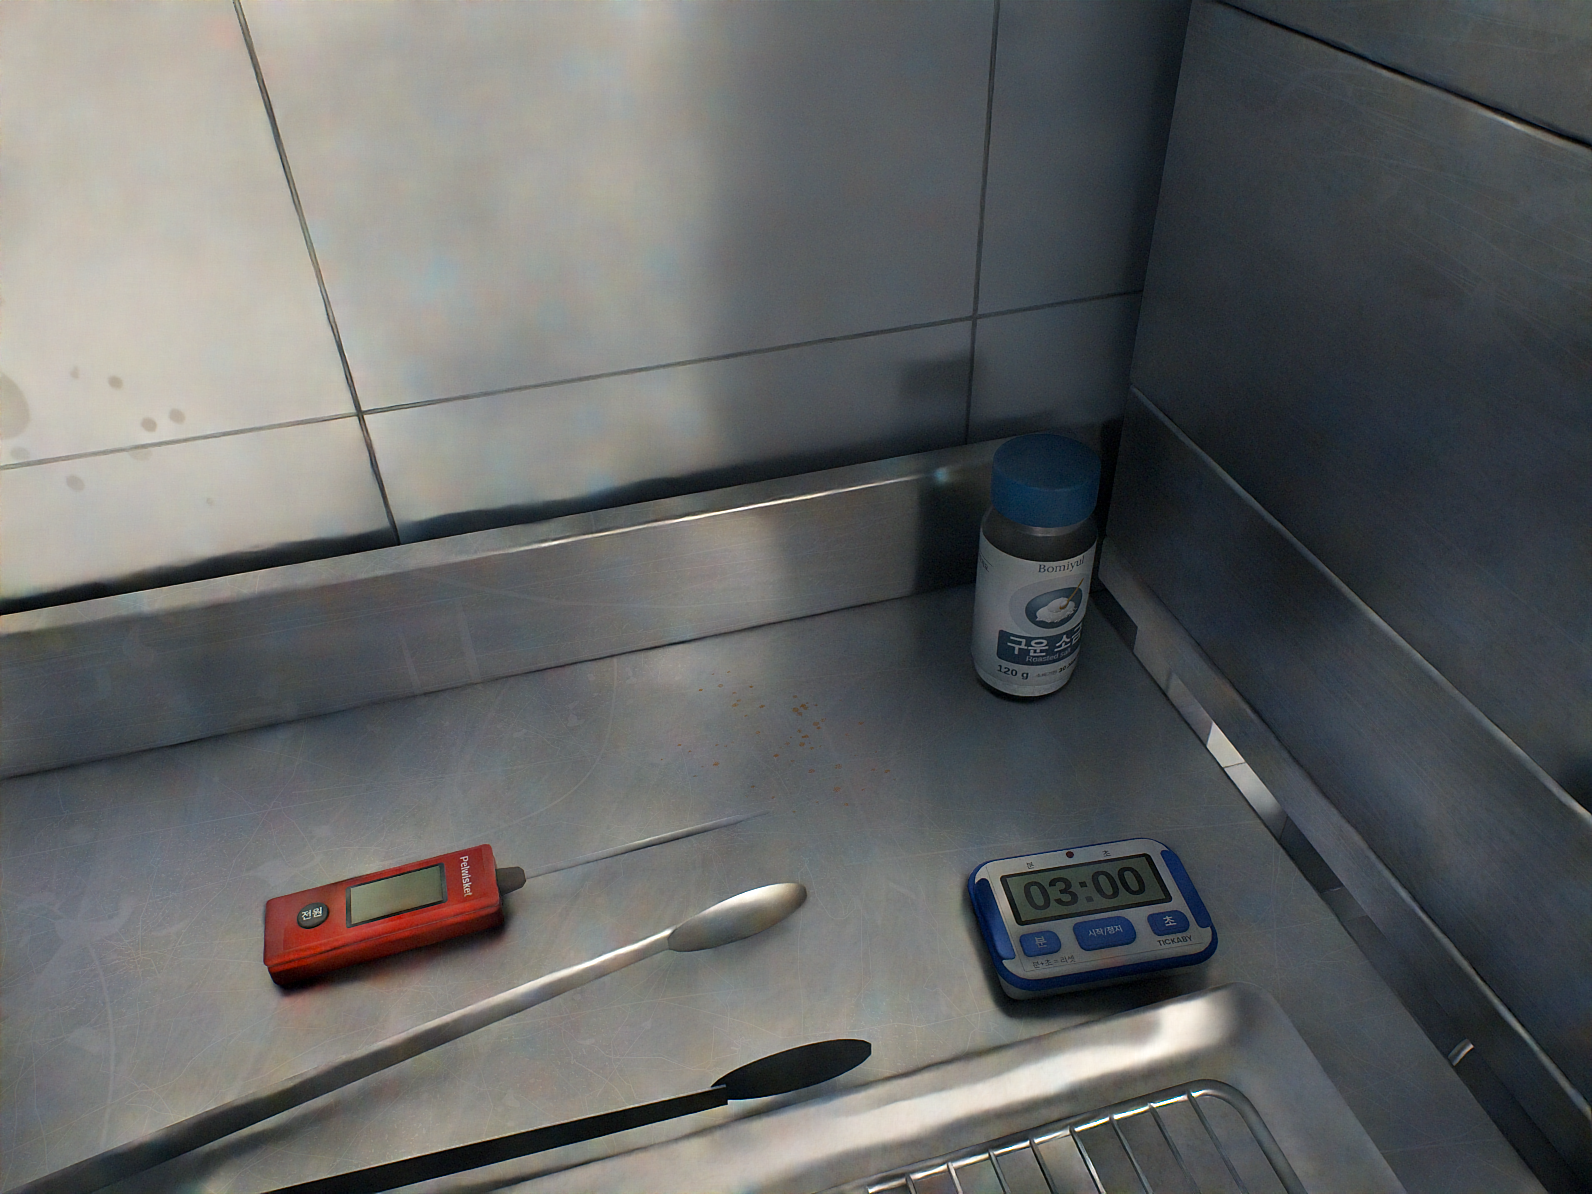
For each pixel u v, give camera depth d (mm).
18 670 529
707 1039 444
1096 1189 391
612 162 505
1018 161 555
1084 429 660
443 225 502
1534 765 407
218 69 447
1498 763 421
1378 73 415
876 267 567
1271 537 526
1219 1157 398
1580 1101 417
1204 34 505
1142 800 528
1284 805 556
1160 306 578
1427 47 392
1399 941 494
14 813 545
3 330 481
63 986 473
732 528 586
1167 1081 419
